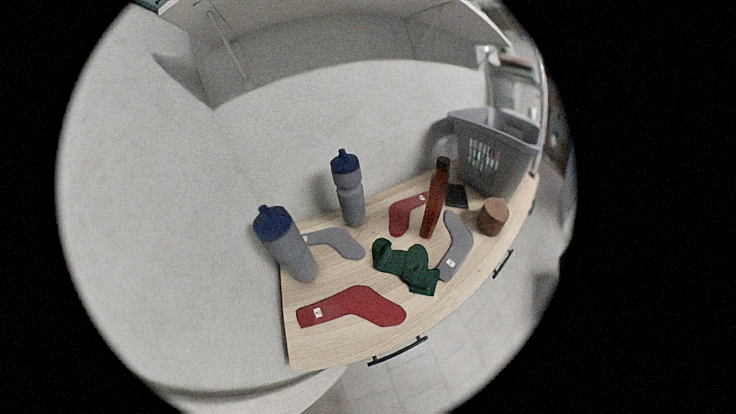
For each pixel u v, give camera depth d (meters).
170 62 0.146
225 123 0.351
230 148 0.387
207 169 0.261
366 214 0.476
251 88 0.319
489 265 0.179
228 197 0.314
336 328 0.230
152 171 0.124
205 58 0.245
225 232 0.258
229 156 0.376
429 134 0.483
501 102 0.447
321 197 0.528
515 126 0.260
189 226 0.172
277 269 0.426
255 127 0.376
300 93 0.355
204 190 0.235
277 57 0.295
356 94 0.378
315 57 0.311
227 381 0.063
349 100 0.385
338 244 0.409
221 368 0.075
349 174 0.341
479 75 0.354
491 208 0.232
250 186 0.457
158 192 0.129
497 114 0.352
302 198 0.515
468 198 0.360
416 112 0.431
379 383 0.350
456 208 0.356
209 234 0.210
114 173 0.063
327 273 0.349
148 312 0.051
